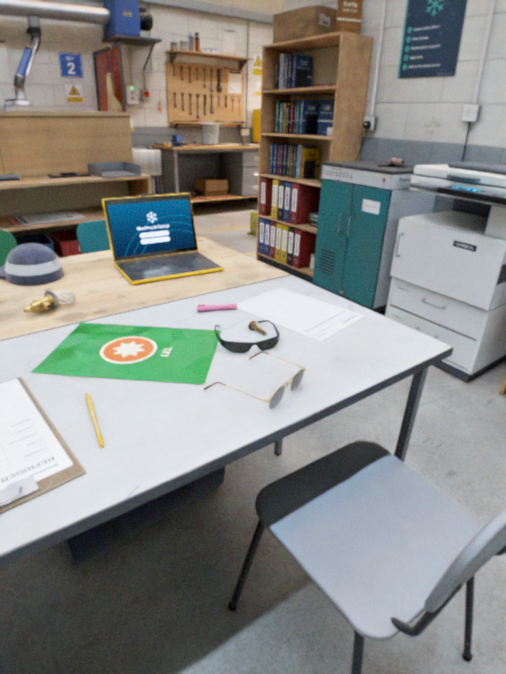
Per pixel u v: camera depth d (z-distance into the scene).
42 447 0.643
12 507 0.542
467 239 1.949
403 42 2.580
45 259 1.282
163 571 1.225
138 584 1.186
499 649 1.036
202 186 5.922
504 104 2.217
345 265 2.773
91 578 1.195
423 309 2.267
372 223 2.510
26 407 0.731
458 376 2.219
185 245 1.562
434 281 2.146
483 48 2.198
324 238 2.869
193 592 1.171
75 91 4.897
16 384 0.793
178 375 0.845
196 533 1.348
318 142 3.376
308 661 1.016
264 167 3.631
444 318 2.175
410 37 2.535
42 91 4.703
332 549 0.813
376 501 0.922
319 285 3.025
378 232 2.491
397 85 2.700
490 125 2.303
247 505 1.455
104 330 1.014
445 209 2.656
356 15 2.709
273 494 0.935
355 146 3.024
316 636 1.071
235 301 1.199
